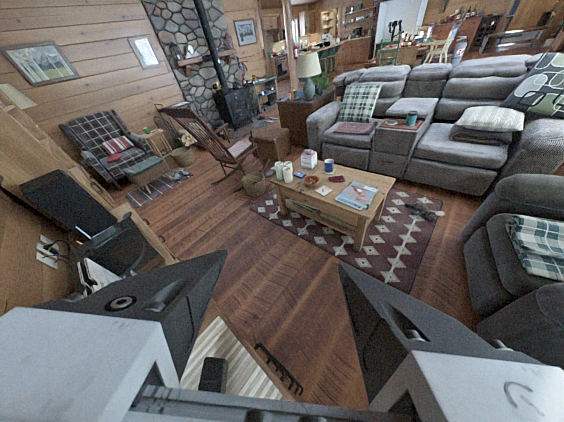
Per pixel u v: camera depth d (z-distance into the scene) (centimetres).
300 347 113.0
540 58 139.7
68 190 115.8
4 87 216.6
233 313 134.1
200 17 333.0
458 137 161.5
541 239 86.4
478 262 108.2
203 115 433.1
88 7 267.4
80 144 285.7
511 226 94.7
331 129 230.5
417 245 148.3
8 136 111.4
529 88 138.3
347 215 136.0
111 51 297.8
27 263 89.5
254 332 123.0
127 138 336.4
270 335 120.2
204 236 196.8
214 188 264.4
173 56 353.7
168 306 6.2
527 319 72.8
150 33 323.6
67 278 106.1
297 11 851.9
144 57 327.8
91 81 293.4
